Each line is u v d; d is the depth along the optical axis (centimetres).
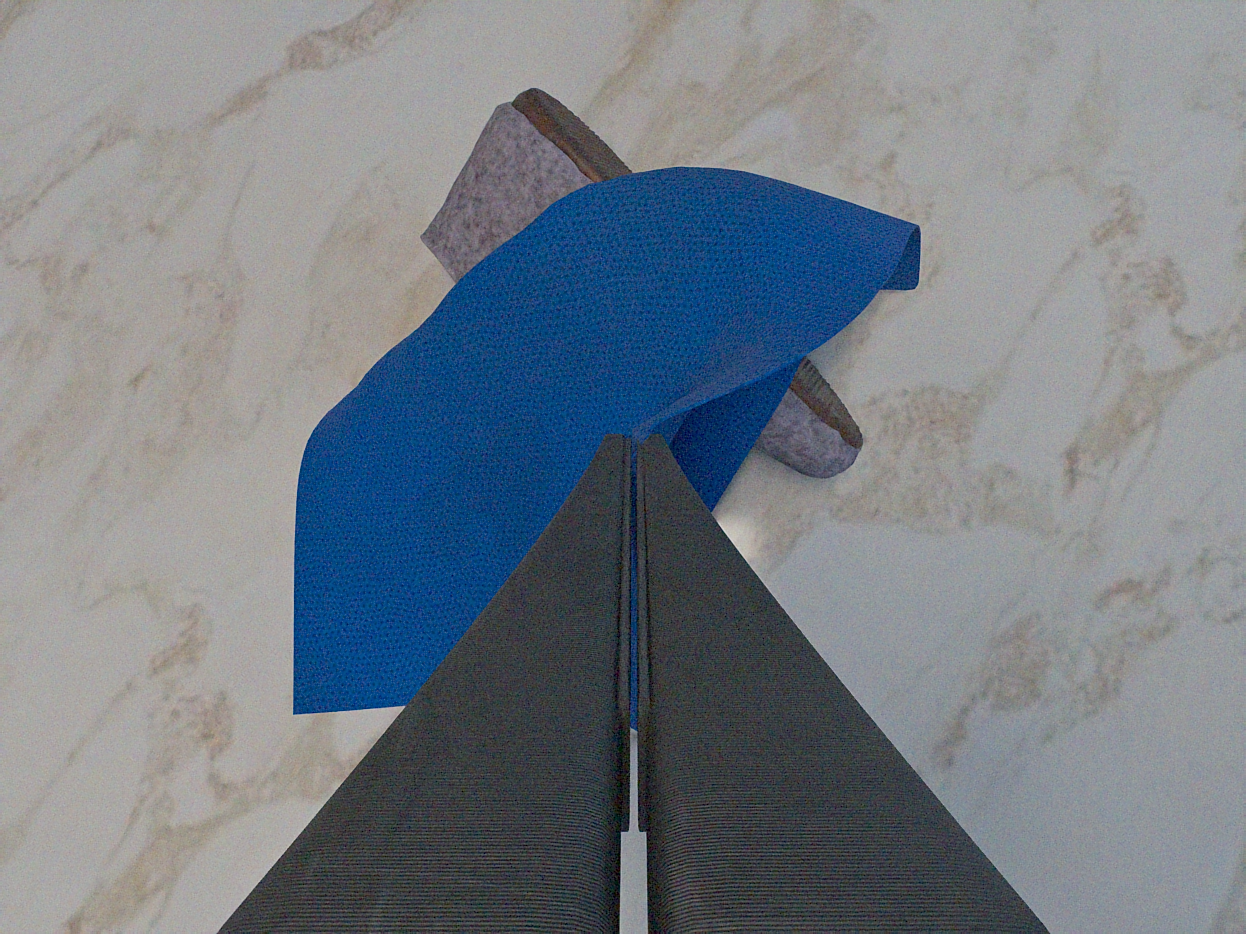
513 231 22.4
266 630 25.3
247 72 29.1
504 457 23.9
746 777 8.4
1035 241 26.8
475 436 23.7
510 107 22.5
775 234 19.8
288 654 25.1
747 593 11.3
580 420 23.0
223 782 24.5
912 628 24.6
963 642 24.5
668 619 10.8
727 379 17.4
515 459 23.9
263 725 24.8
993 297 26.5
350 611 25.2
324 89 28.9
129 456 26.5
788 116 28.0
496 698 9.4
